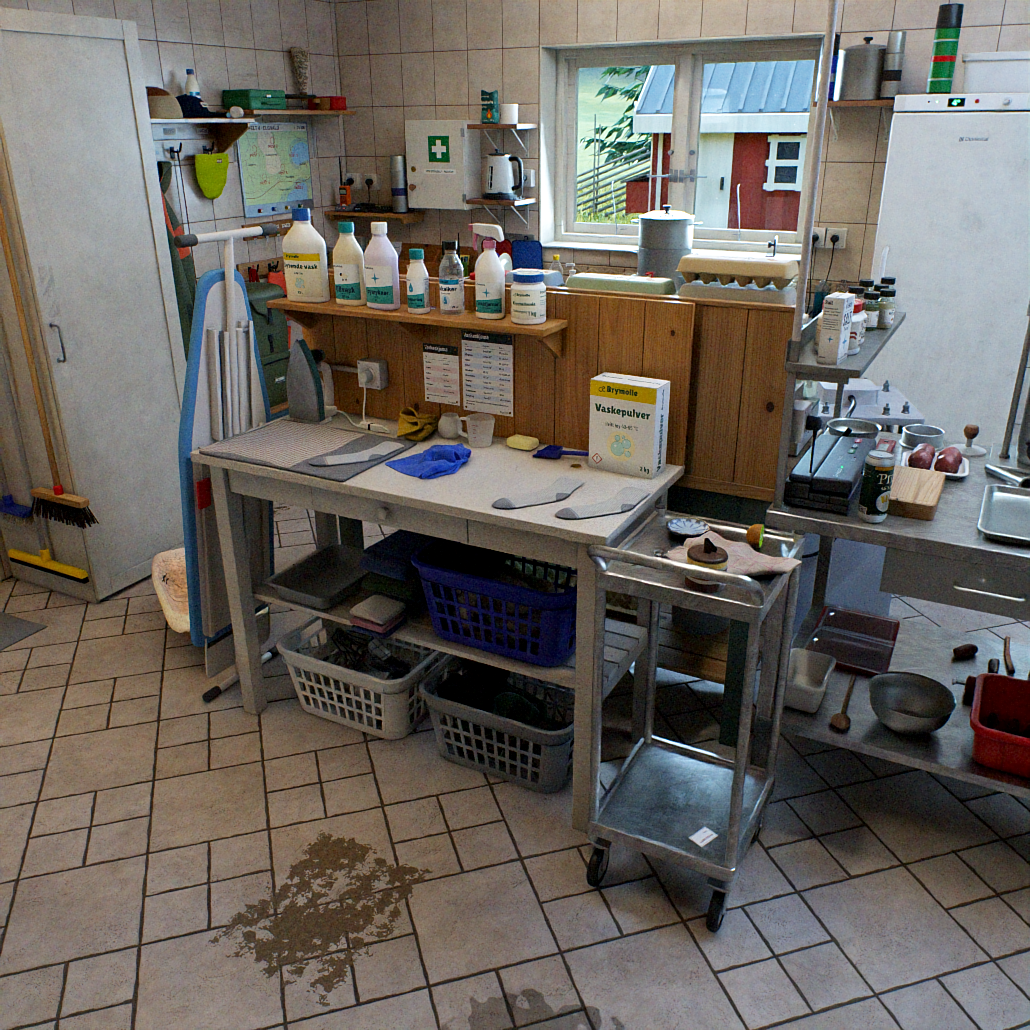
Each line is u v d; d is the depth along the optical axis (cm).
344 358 297.9
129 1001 205.4
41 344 334.2
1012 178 334.6
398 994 206.5
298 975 211.0
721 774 247.1
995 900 229.7
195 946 218.6
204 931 223.0
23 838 252.1
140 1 403.3
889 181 353.4
